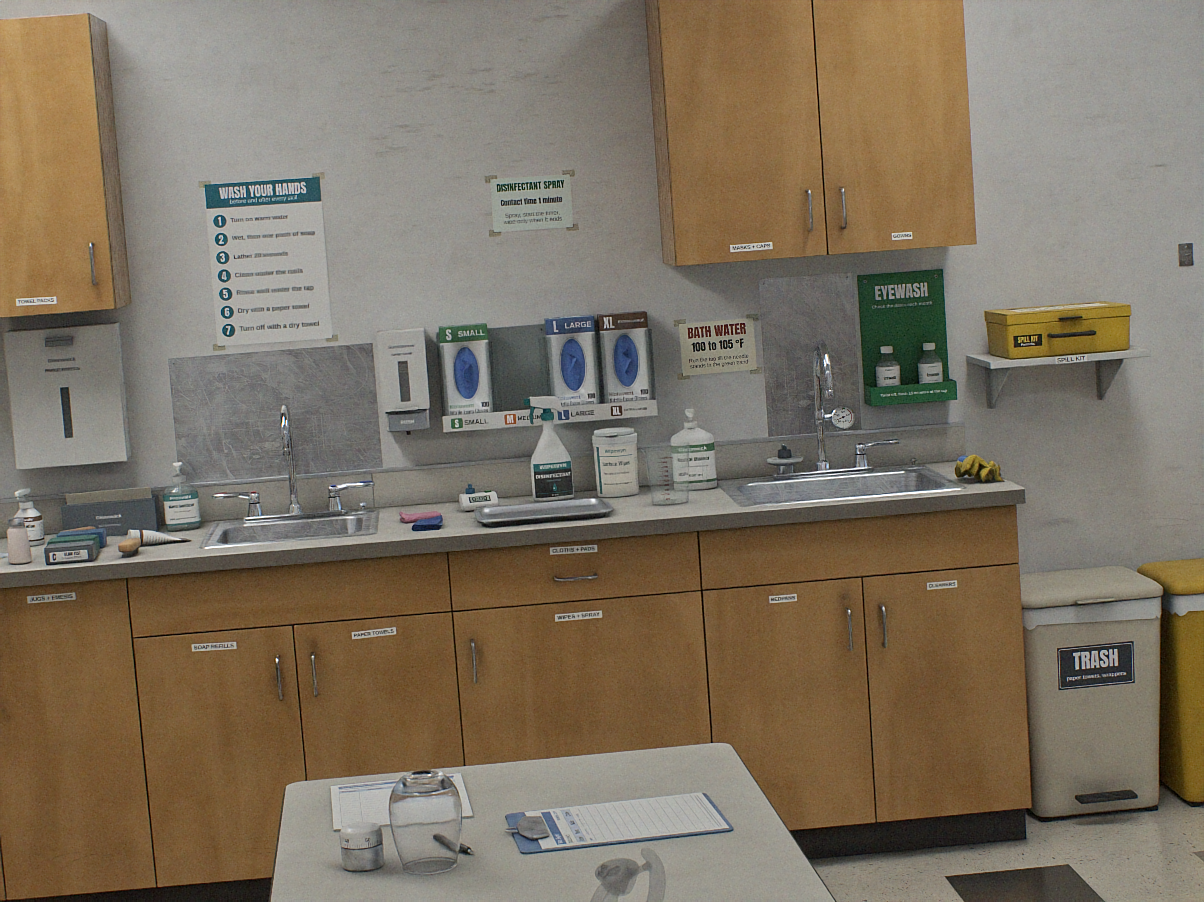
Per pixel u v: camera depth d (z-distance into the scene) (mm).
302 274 6156
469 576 5675
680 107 5856
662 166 6035
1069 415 6351
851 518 5730
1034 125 6259
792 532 5723
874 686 5779
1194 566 6184
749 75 5860
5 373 6128
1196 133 6294
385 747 5705
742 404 6281
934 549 5754
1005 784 5831
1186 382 6365
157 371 6157
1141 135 6283
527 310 6212
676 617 5724
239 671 5659
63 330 6014
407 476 6216
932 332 6294
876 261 6267
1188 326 6349
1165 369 6357
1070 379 6341
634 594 5710
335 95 6115
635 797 3739
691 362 6257
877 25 5870
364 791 3883
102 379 6035
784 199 5900
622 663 5726
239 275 6144
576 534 5650
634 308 6232
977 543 5760
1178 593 6006
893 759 5803
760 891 3204
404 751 5710
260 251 6141
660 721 5749
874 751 5797
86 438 6048
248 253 6140
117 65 6065
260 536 6056
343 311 6176
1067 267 6307
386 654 5681
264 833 5706
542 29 6136
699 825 3535
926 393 6222
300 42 6093
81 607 5614
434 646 5687
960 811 5830
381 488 6215
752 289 6250
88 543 5629
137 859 5690
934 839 5911
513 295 6205
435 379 6213
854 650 5766
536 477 6084
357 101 6120
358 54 6108
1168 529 6406
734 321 6254
